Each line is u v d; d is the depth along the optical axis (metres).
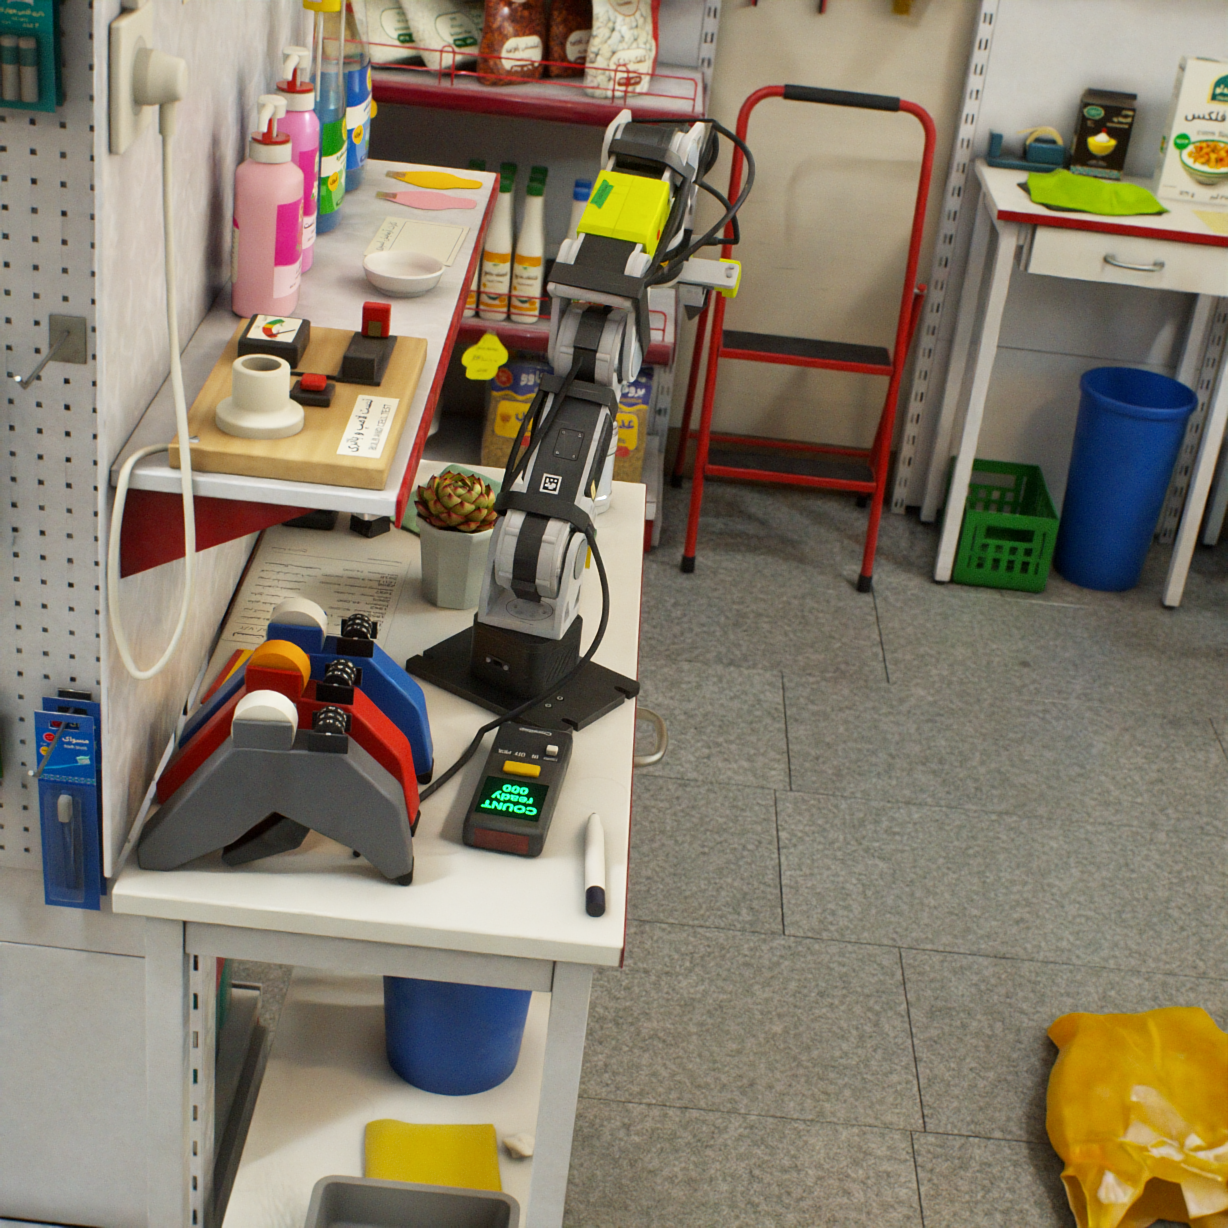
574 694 1.872
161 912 1.563
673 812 3.389
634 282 1.817
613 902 1.612
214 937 1.603
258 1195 2.224
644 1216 2.566
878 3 4.096
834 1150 2.710
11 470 1.832
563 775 1.736
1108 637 4.119
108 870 1.559
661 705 3.693
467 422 4.430
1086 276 3.918
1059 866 3.367
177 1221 1.738
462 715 1.837
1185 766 3.697
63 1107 2.181
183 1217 1.740
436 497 1.972
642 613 3.998
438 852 1.646
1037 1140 2.768
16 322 1.767
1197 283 3.917
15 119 1.685
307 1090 2.381
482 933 1.562
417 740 1.708
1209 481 4.118
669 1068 2.822
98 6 1.259
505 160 4.208
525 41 3.811
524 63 3.826
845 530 4.436
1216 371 4.431
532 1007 2.559
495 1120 2.371
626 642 1.989
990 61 4.084
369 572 2.060
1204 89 3.953
